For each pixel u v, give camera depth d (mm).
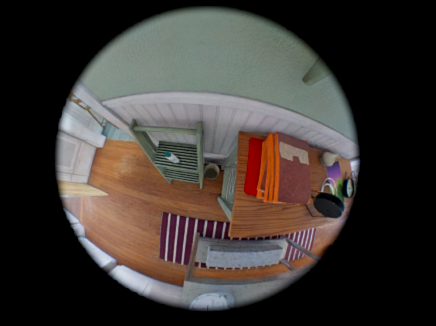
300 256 815
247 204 350
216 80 233
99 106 305
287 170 268
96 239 869
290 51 110
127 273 668
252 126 418
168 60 179
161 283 742
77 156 927
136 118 453
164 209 1066
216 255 720
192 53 163
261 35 102
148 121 480
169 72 214
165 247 931
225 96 271
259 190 314
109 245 873
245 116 363
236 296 290
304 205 337
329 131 262
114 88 245
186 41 135
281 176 263
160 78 232
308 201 239
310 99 197
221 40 129
